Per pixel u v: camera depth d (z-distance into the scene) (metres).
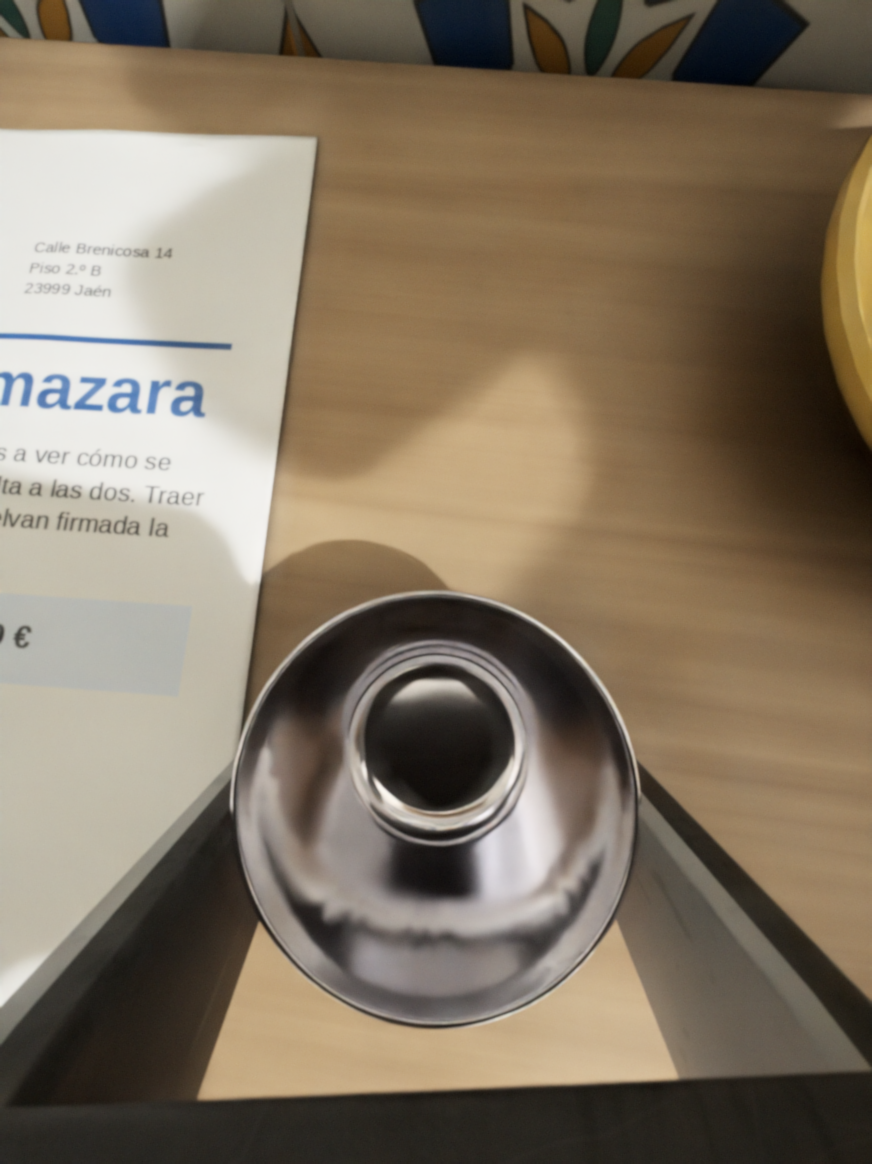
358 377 0.118
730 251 0.120
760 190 0.123
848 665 0.103
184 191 0.127
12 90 0.136
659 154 0.126
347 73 0.133
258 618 0.109
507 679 0.095
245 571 0.109
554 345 0.118
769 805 0.099
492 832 0.090
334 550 0.111
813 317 0.117
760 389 0.114
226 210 0.125
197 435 0.115
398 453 0.114
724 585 0.107
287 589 0.110
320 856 0.076
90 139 0.130
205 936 0.056
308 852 0.075
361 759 0.097
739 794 0.099
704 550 0.108
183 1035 0.051
